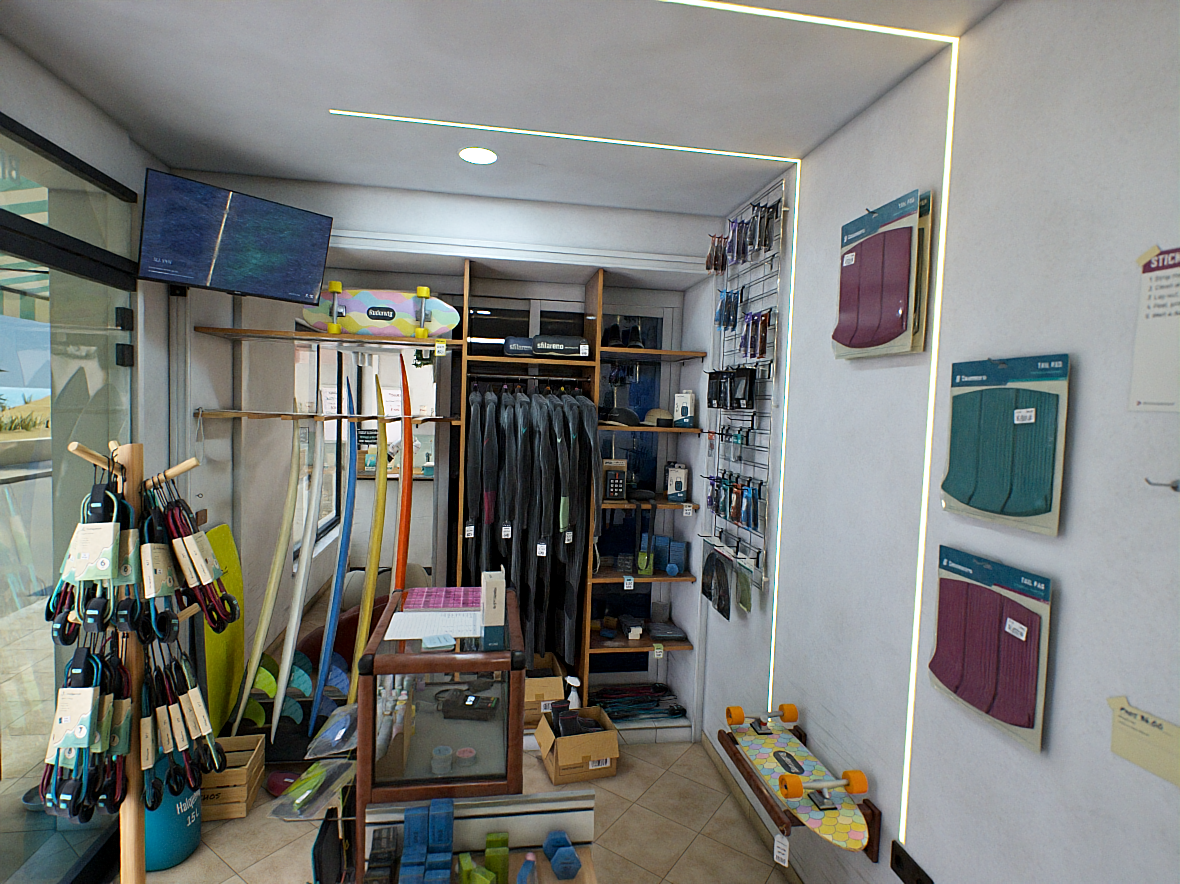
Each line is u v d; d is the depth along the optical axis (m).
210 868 2.395
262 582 4.188
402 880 1.410
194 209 2.463
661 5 1.571
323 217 2.834
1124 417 1.203
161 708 2.043
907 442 1.821
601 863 2.494
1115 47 1.240
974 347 1.579
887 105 1.954
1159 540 1.135
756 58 1.792
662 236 3.233
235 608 2.079
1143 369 1.169
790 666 2.471
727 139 2.334
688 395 3.383
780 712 2.337
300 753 3.036
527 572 3.385
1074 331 1.311
